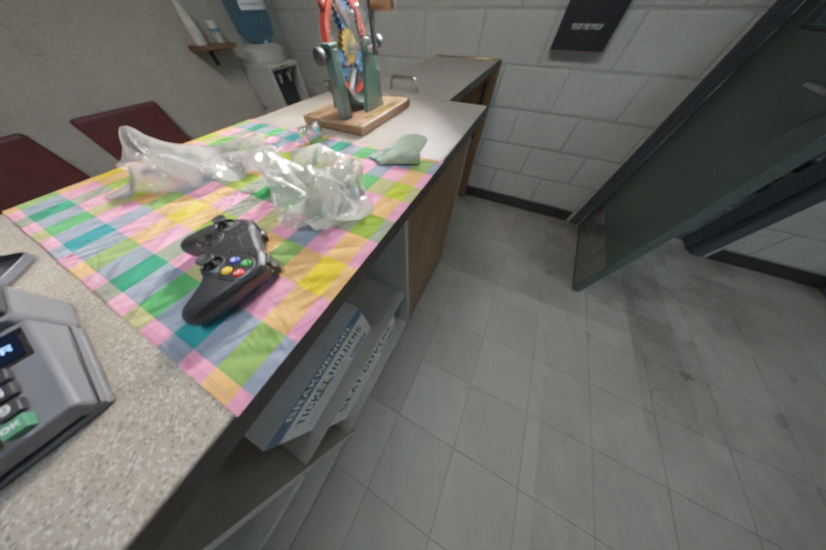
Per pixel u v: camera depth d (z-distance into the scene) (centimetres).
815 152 51.0
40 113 88.8
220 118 142.8
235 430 16.3
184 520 24.5
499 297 126.0
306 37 150.9
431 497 75.3
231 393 16.5
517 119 132.1
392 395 95.2
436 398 94.3
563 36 95.7
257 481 35.5
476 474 78.8
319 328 22.1
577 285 123.9
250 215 30.5
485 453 82.6
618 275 135.1
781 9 71.5
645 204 99.7
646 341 108.7
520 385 97.0
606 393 94.5
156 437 14.9
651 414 89.4
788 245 118.7
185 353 18.5
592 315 118.1
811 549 66.4
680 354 104.4
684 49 86.7
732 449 81.9
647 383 96.7
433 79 83.9
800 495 73.8
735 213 128.2
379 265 65.5
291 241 27.1
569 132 125.2
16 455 13.1
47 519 12.6
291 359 19.6
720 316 116.7
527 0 95.4
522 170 154.6
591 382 97.3
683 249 148.5
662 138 108.7
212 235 22.7
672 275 134.5
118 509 12.8
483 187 180.1
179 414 15.8
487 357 104.9
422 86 77.0
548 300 124.4
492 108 133.5
